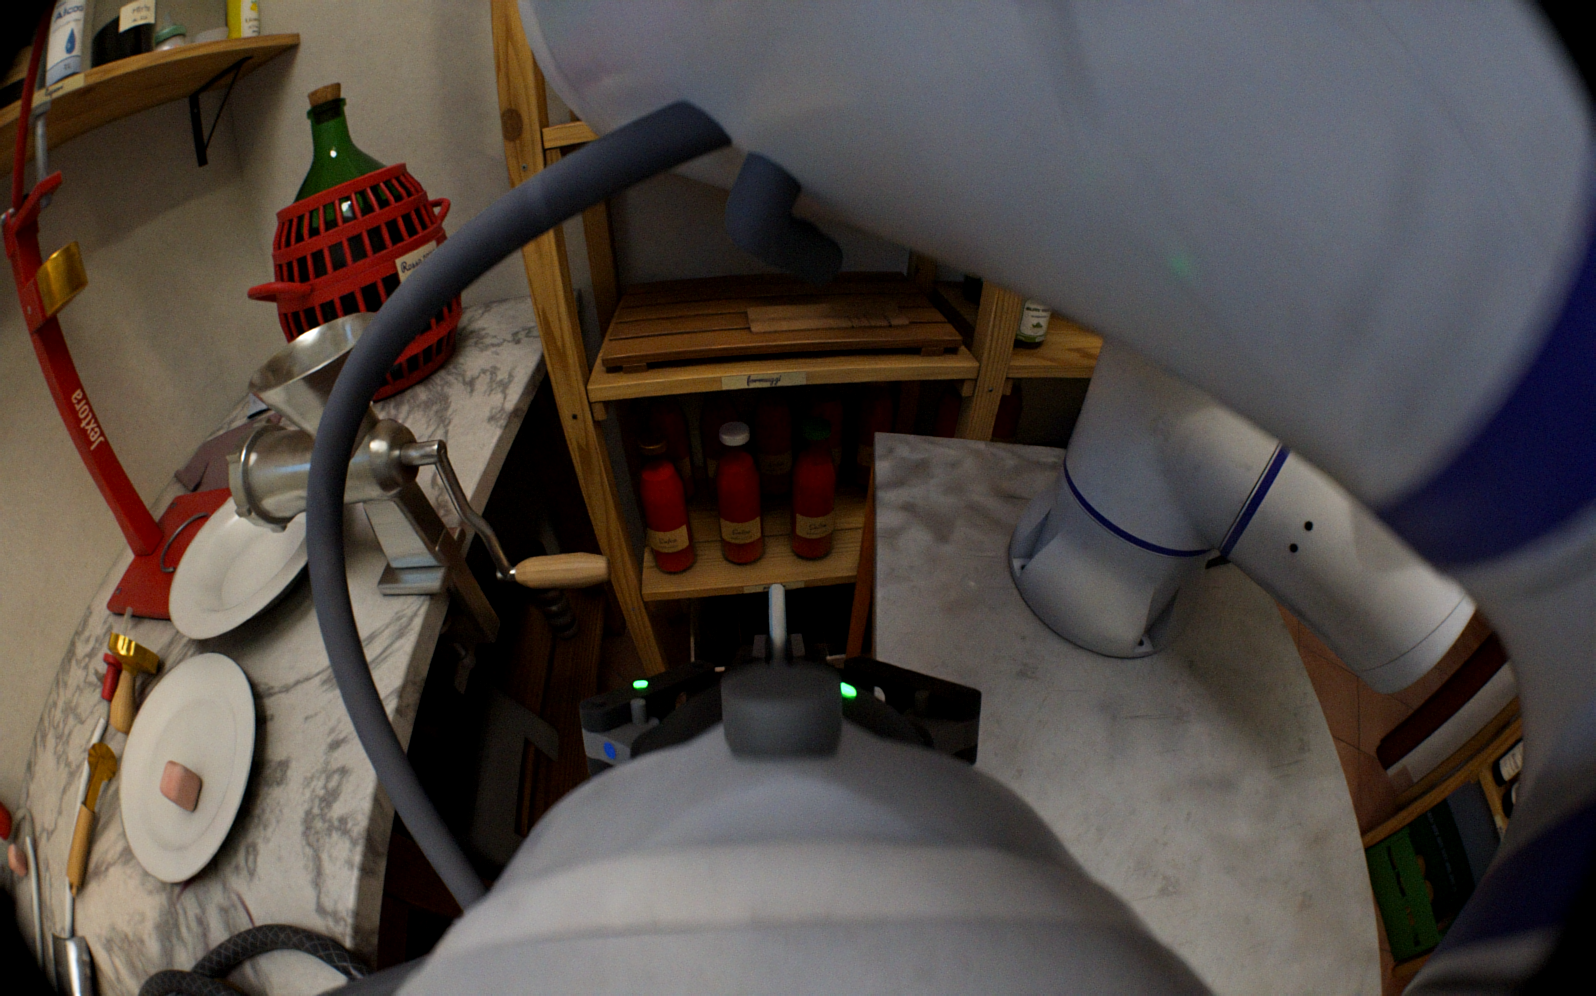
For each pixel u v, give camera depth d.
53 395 0.163
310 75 0.463
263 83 0.429
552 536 1.186
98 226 0.221
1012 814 0.054
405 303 0.054
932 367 0.656
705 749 0.051
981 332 0.647
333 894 0.172
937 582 0.470
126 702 0.185
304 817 0.201
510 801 0.702
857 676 0.189
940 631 0.430
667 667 1.041
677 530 0.825
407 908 0.285
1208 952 0.202
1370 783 0.805
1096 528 0.377
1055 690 0.382
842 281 0.816
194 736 0.205
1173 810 0.292
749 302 0.737
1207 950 0.204
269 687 0.263
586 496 0.710
